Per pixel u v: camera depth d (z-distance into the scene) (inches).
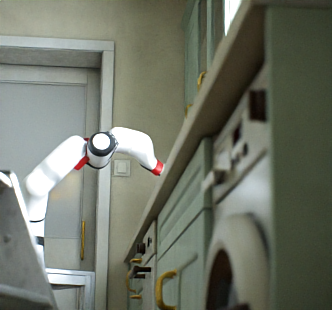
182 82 169.78
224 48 46.40
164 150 165.77
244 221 45.14
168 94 168.82
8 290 46.54
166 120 167.39
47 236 170.06
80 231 171.03
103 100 166.48
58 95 178.38
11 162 173.66
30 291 57.12
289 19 38.94
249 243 42.79
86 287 119.26
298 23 38.93
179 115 167.94
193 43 155.70
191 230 68.16
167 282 88.97
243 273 41.35
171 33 172.24
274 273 35.85
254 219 47.99
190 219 69.09
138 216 161.87
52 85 178.80
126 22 171.81
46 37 169.16
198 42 148.71
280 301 35.56
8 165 173.43
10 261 57.79
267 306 39.78
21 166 173.66
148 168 132.50
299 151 37.35
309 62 38.49
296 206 36.69
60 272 117.15
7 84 177.81
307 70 38.38
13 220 58.51
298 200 36.77
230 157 54.54
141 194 163.03
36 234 122.10
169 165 75.24
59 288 126.12
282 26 38.81
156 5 173.47
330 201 36.91
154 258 99.85
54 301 57.29
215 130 61.70
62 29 169.96
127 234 160.76
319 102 38.04
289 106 37.84
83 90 179.25
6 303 48.08
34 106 177.21
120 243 160.18
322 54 38.66
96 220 161.51
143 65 169.83
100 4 172.21
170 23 172.78
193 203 67.54
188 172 71.68
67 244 169.96
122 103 167.32
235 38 43.51
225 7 119.04
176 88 169.32
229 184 54.36
